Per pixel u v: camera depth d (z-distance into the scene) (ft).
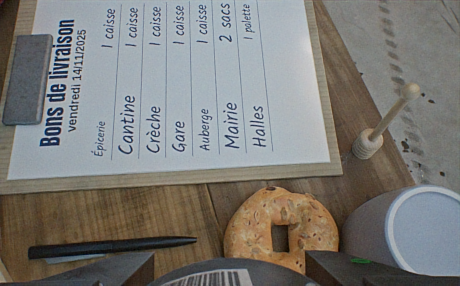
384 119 0.967
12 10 1.364
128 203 1.101
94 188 1.105
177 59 1.264
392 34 4.738
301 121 1.179
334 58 1.289
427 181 4.025
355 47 4.664
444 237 0.807
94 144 1.149
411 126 4.265
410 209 0.829
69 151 1.141
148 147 1.146
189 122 1.177
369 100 1.229
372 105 1.222
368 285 0.295
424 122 4.284
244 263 0.218
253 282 0.178
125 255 0.519
